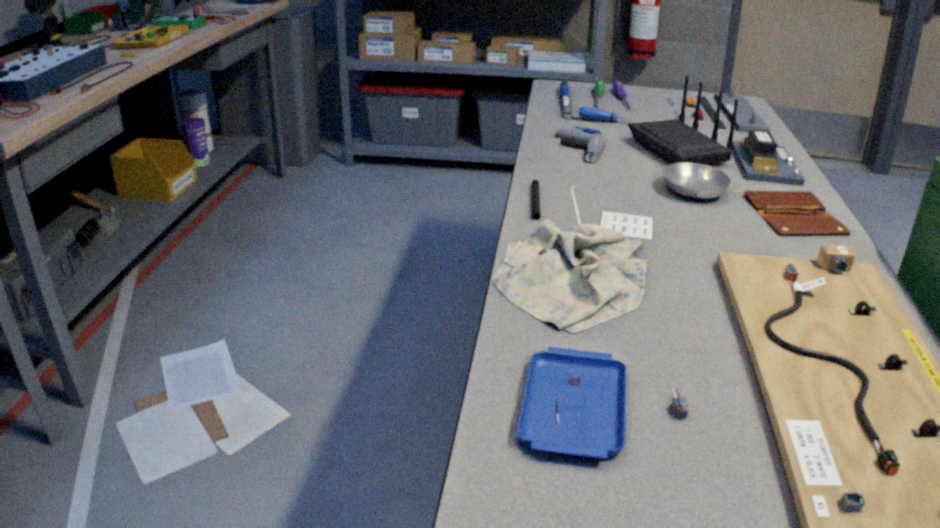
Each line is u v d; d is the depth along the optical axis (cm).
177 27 234.6
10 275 188.3
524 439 79.9
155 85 346.5
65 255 210.5
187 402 192.2
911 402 82.2
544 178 150.2
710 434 82.4
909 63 319.5
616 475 77.0
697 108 165.3
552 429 83.2
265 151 344.5
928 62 330.5
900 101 330.4
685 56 340.9
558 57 315.6
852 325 98.0
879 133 344.7
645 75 349.3
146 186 262.9
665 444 81.1
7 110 161.2
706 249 123.4
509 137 333.9
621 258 117.2
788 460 75.1
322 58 371.1
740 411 85.9
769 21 338.1
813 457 74.9
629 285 111.9
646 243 125.2
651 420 84.9
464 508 73.0
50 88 174.2
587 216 134.4
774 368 89.6
